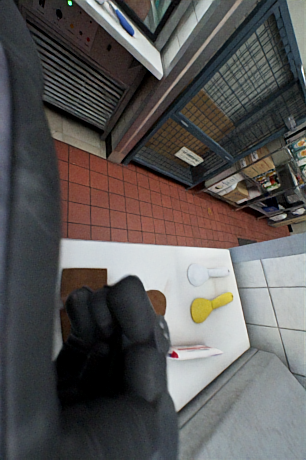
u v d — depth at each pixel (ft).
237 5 2.262
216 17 2.346
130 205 4.950
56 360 0.433
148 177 5.793
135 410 0.197
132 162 5.471
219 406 0.945
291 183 7.974
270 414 0.999
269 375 1.228
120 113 4.147
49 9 2.489
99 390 0.363
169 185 6.468
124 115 4.163
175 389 0.937
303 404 1.170
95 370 0.382
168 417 0.229
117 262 0.906
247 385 1.091
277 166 8.299
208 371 1.137
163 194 6.088
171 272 1.150
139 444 0.169
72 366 0.420
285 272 1.492
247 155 5.904
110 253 0.893
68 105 3.852
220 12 2.305
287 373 1.331
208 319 1.277
